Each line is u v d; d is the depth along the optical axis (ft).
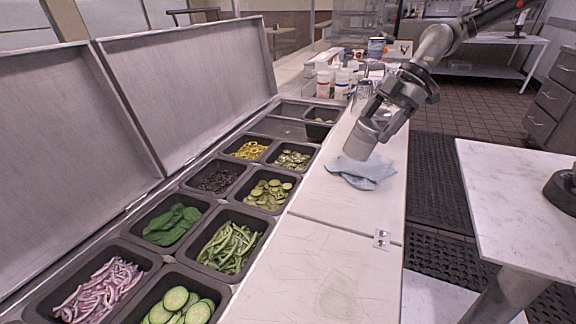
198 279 1.460
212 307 1.402
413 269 4.565
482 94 12.230
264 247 1.586
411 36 15.362
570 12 11.072
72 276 1.513
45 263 1.461
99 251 1.645
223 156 2.592
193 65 2.524
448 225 5.362
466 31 1.490
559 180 1.905
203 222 1.831
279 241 1.559
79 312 1.421
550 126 6.857
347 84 3.730
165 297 1.440
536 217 1.793
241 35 3.208
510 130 9.011
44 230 1.536
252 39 3.434
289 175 2.300
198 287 1.496
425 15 15.820
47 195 1.541
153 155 2.098
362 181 1.923
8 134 1.376
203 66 2.647
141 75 2.040
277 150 2.762
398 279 1.333
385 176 2.049
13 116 1.390
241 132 3.063
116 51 1.857
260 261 1.444
